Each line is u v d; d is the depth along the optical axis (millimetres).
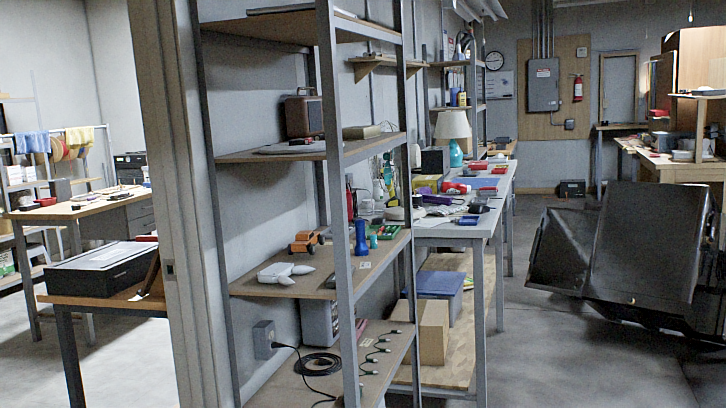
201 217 1551
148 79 1502
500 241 3325
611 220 3228
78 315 3644
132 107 6101
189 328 1606
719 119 4200
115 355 3444
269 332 1851
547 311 3701
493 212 2539
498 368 2993
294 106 1996
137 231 3998
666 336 3247
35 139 3738
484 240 5053
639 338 3236
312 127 2040
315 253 1977
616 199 3257
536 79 7256
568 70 7234
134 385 3055
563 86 7288
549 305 3798
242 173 1788
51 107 5620
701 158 3817
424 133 4480
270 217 1969
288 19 1461
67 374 1978
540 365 2997
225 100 1694
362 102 2963
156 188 1561
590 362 2996
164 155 1520
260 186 1900
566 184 7238
